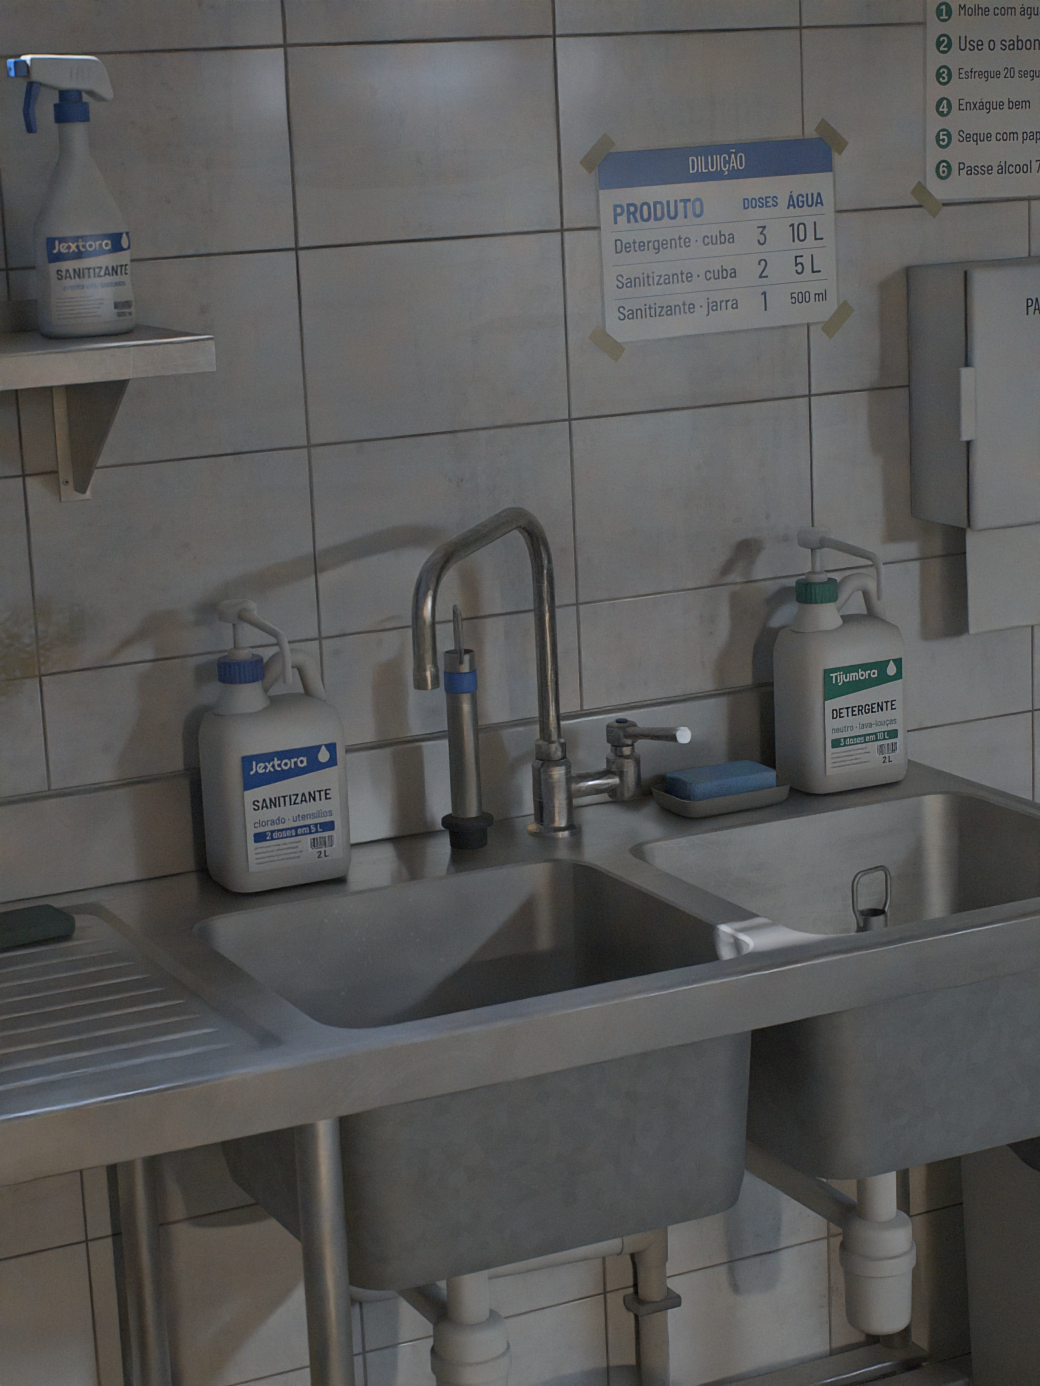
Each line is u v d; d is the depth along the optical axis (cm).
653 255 301.1
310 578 290.3
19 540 275.9
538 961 288.4
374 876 283.7
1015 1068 269.6
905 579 322.9
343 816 281.6
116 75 272.2
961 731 330.1
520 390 297.2
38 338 262.7
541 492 300.3
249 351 283.1
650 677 310.2
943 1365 328.5
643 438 304.7
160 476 281.2
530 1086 245.5
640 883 277.0
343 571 291.8
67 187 258.4
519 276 294.8
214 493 284.1
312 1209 236.3
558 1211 249.8
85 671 281.3
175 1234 296.3
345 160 284.1
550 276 296.4
